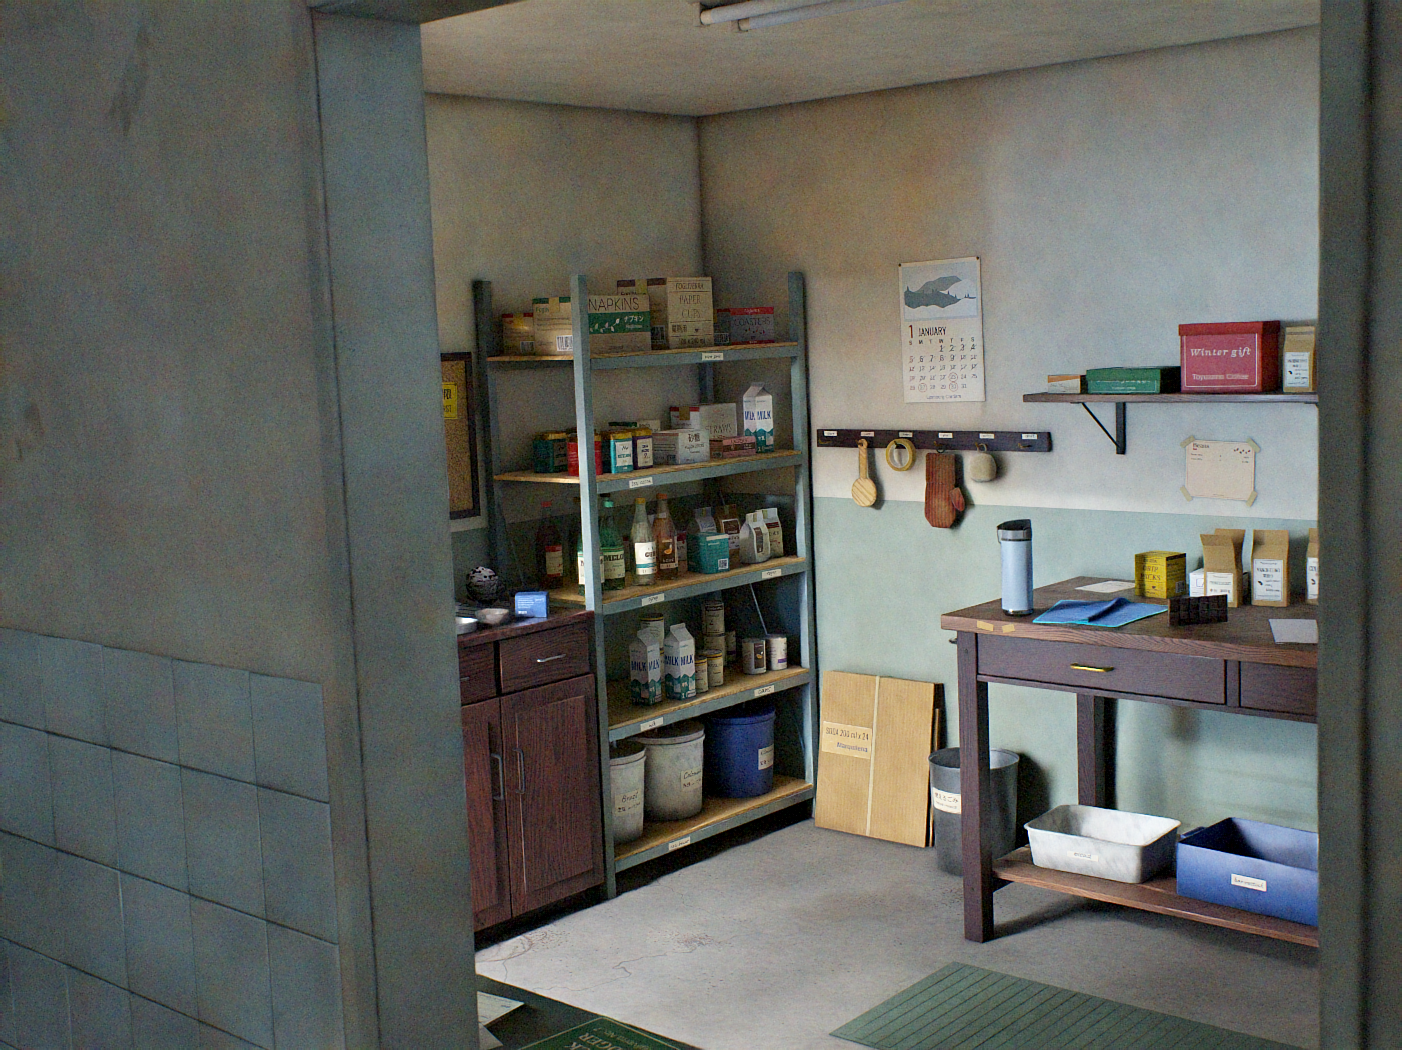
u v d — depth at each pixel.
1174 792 5.015
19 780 2.250
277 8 1.704
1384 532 1.040
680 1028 4.179
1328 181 1.027
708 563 5.474
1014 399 5.219
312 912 1.838
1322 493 1.051
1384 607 1.046
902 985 4.387
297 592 1.797
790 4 3.430
